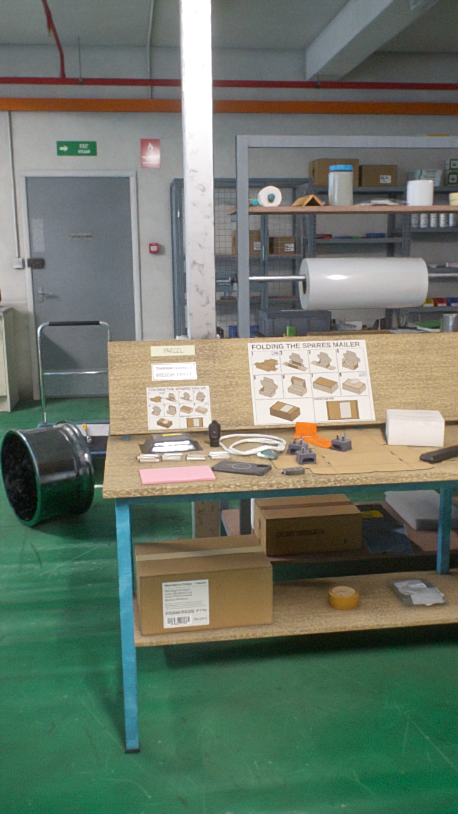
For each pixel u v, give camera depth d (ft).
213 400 8.676
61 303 24.345
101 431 17.604
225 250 22.470
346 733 7.628
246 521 9.845
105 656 9.126
